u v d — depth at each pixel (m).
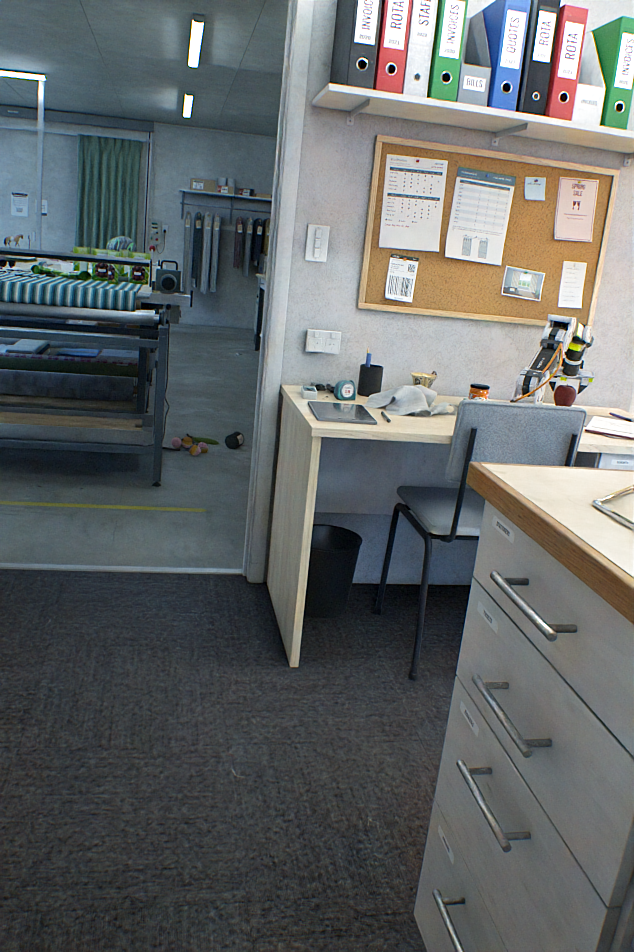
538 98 2.320
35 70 7.675
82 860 1.527
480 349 2.811
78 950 1.327
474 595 1.164
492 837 1.059
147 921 1.403
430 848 1.289
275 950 1.372
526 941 0.946
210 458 4.494
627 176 2.722
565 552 0.867
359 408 2.377
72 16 5.577
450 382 2.826
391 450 2.798
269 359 2.675
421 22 2.201
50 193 10.572
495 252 2.704
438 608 2.845
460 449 2.165
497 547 1.092
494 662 1.084
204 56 6.488
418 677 2.356
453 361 2.806
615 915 0.788
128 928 1.384
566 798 0.876
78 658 2.262
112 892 1.459
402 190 2.589
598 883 0.802
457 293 2.725
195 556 3.086
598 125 2.379
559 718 0.902
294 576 2.332
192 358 8.177
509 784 1.018
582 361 2.674
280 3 4.859
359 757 1.947
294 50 2.407
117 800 1.706
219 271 11.275
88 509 3.477
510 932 0.989
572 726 0.872
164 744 1.918
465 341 2.792
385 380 2.781
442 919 1.219
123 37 6.077
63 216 10.687
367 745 1.999
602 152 2.681
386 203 2.592
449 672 2.403
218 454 4.596
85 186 10.421
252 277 11.382
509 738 1.026
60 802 1.680
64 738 1.897
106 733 1.935
